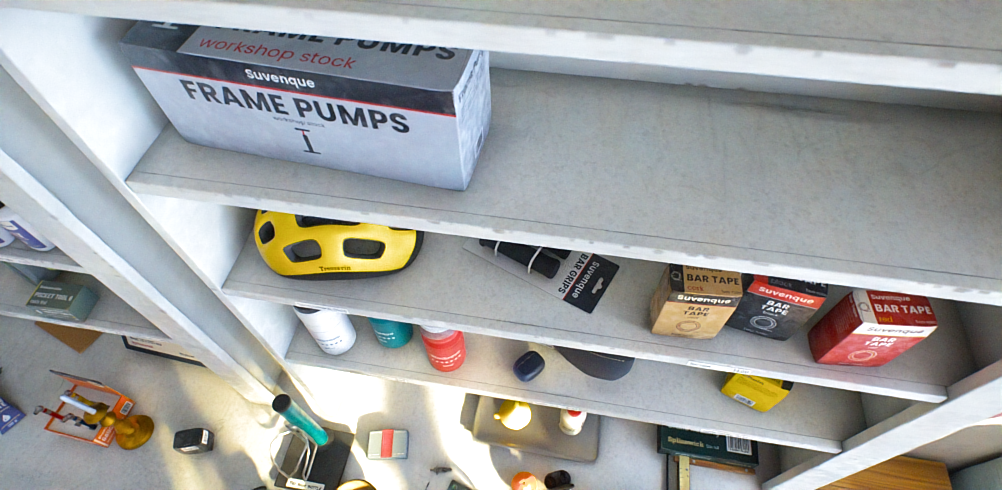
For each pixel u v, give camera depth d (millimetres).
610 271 830
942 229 558
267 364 1364
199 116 608
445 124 522
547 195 598
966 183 591
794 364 740
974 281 522
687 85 695
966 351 743
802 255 545
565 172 616
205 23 416
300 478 1270
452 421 1353
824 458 994
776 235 559
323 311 931
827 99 673
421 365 1045
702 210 580
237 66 527
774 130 645
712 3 381
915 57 342
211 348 1093
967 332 756
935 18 365
